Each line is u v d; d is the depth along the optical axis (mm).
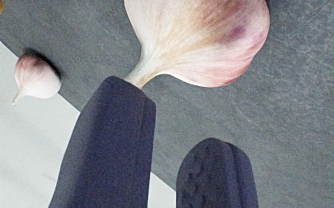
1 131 343
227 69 104
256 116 168
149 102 58
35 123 367
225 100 173
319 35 101
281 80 132
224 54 97
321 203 212
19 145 354
